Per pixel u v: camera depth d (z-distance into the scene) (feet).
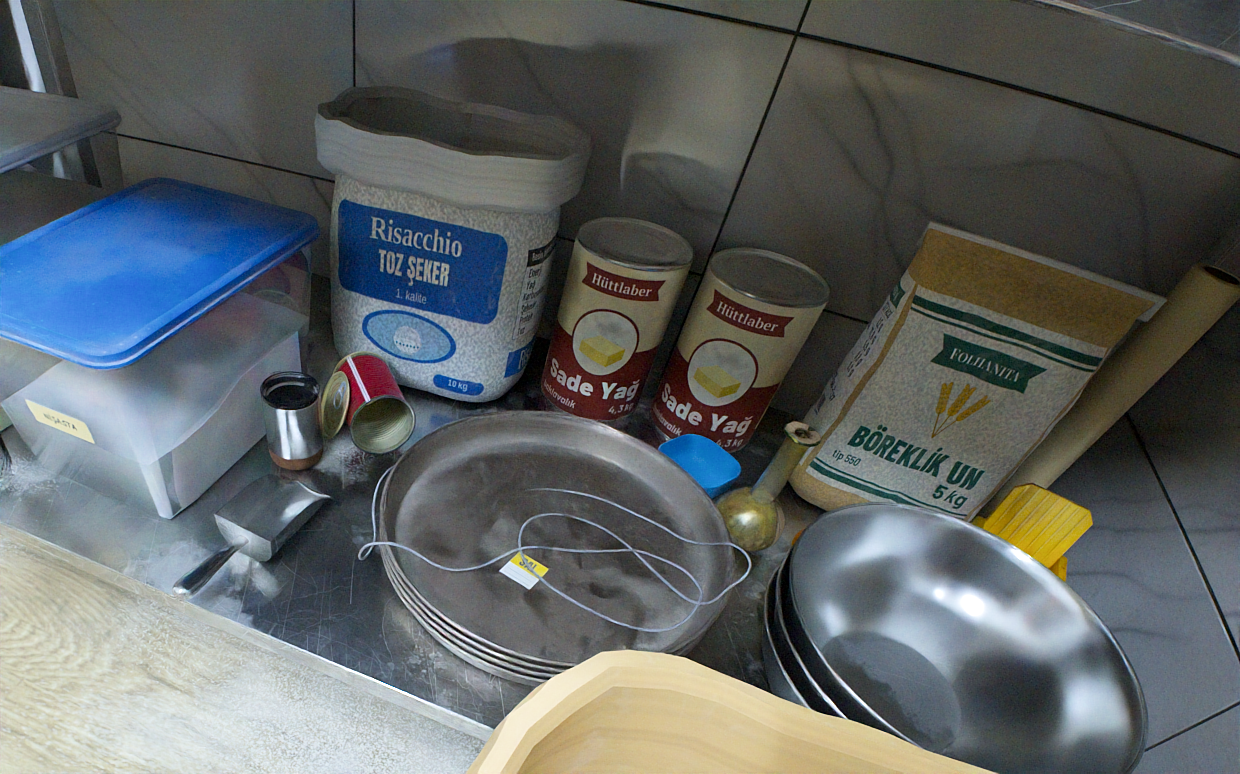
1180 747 1.953
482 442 2.749
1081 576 2.664
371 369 2.764
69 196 2.859
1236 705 1.821
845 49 2.334
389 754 2.591
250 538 2.337
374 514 2.615
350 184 2.528
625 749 1.239
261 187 3.734
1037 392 2.136
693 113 2.685
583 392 3.011
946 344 2.194
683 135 2.758
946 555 2.143
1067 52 2.072
